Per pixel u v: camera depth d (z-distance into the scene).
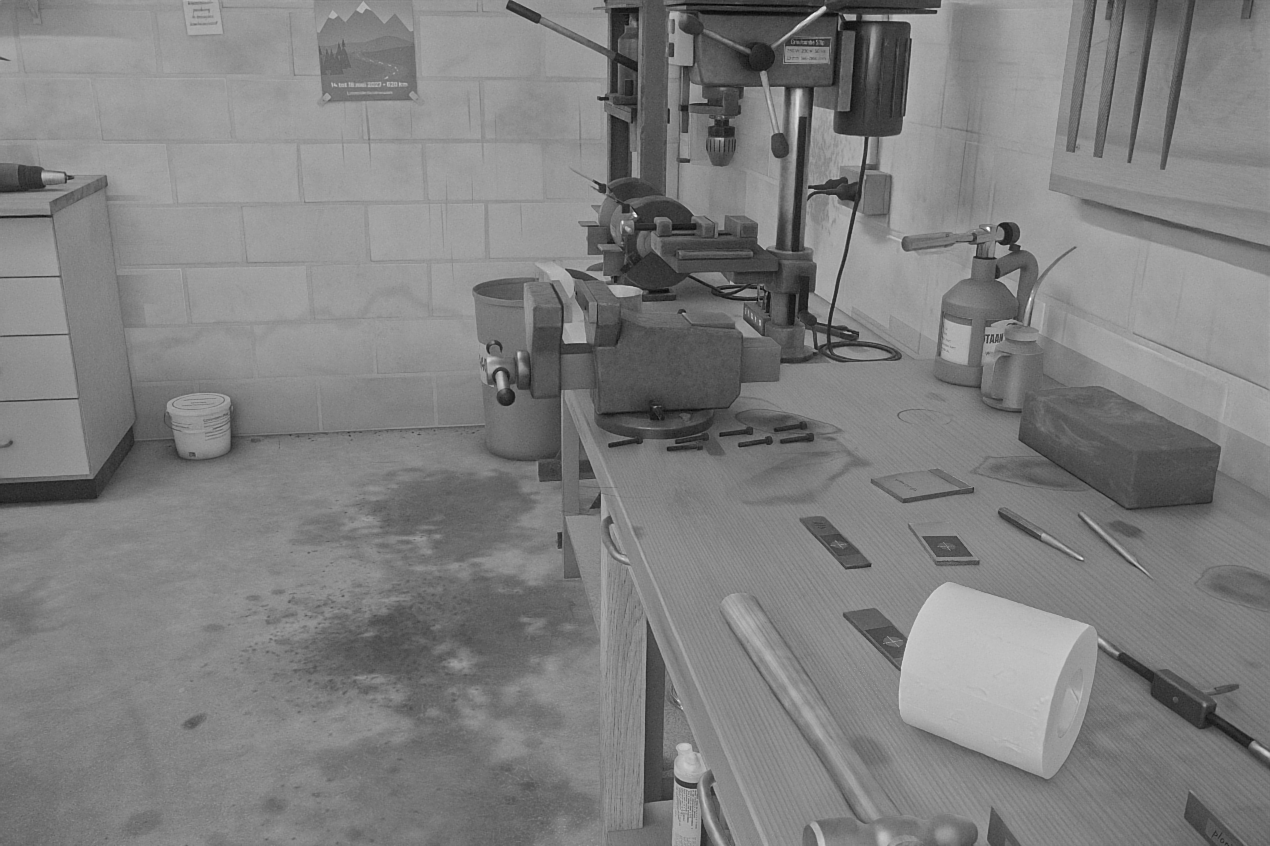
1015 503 1.175
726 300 2.498
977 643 0.728
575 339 2.164
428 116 3.748
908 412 1.454
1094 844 0.680
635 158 3.913
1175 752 0.769
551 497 3.497
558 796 2.133
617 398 1.353
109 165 3.626
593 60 3.783
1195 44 1.230
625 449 1.311
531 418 3.733
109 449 3.555
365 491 3.522
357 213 3.809
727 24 1.727
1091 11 1.335
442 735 2.312
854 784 0.699
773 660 0.831
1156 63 1.297
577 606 2.838
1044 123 1.614
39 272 3.146
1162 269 1.367
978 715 0.724
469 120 3.775
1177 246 1.338
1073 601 0.973
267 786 2.149
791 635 0.911
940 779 0.737
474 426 4.112
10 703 2.399
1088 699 0.772
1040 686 0.699
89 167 3.618
